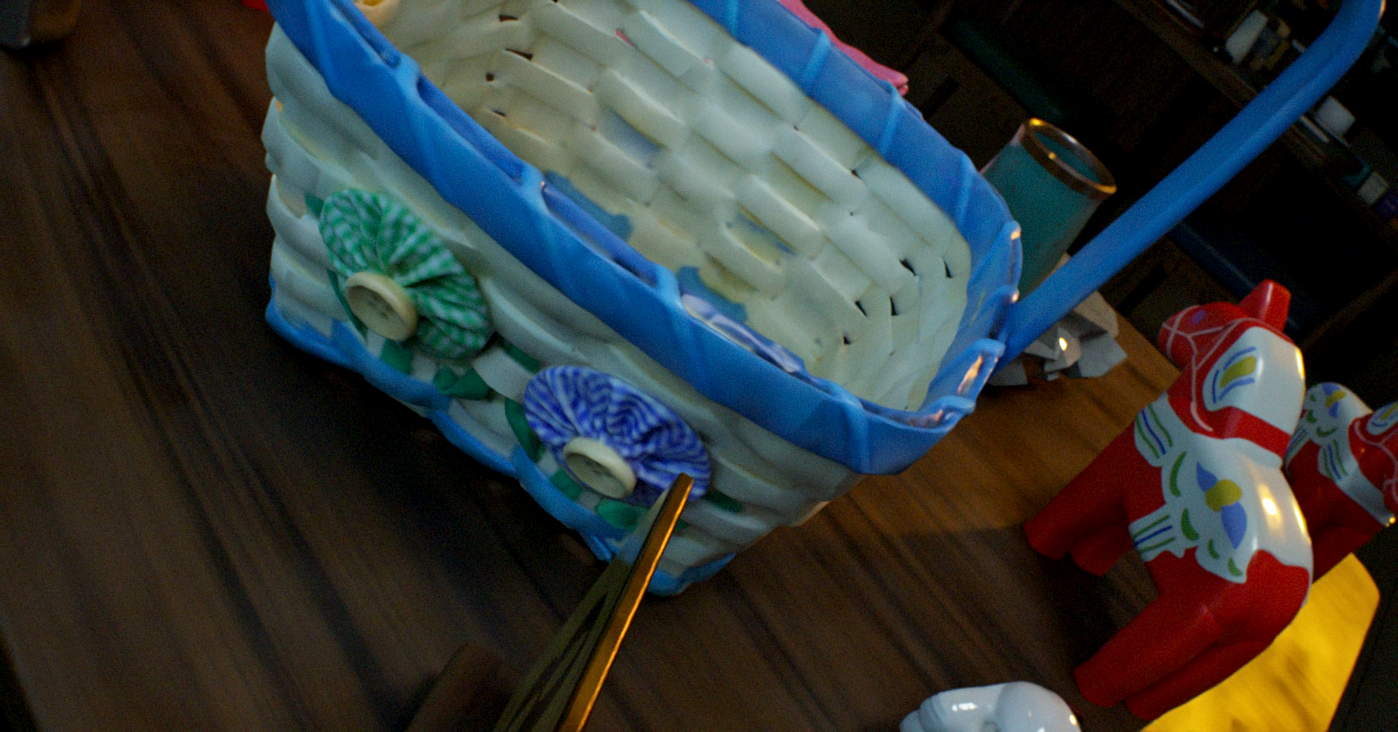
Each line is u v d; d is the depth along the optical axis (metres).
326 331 0.270
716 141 0.329
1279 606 0.320
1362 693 2.108
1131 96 3.878
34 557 0.209
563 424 0.226
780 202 0.331
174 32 0.364
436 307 0.220
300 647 0.228
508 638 0.256
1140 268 3.352
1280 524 0.326
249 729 0.209
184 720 0.203
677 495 0.172
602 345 0.213
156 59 0.348
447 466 0.286
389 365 0.261
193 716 0.205
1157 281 2.552
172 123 0.329
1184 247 2.151
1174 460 0.353
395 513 0.266
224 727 0.207
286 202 0.241
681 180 0.337
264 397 0.271
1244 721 0.393
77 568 0.213
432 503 0.274
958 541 0.382
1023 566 0.392
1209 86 2.207
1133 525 0.360
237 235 0.309
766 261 0.342
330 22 0.194
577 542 0.290
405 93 0.189
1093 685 0.351
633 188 0.344
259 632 0.225
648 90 0.331
